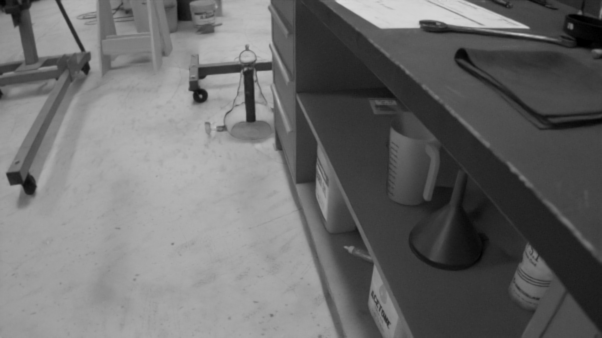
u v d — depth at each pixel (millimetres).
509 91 406
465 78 455
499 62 477
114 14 4822
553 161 311
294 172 1604
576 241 240
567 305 299
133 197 1778
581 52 573
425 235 776
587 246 232
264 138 2201
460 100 404
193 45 3587
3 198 1757
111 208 1713
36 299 1290
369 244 812
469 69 469
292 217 1674
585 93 415
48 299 1294
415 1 809
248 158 2039
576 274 241
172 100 2614
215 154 2070
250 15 4487
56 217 1655
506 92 414
